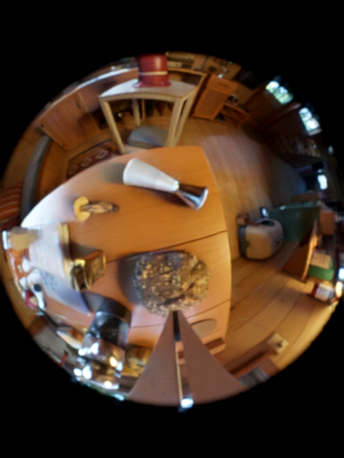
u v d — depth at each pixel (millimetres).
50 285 92
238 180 999
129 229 131
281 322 154
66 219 110
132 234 132
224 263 159
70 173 663
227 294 167
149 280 111
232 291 596
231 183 982
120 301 133
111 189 123
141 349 125
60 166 552
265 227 713
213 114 719
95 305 124
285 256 619
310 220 437
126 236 131
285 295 287
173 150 134
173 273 116
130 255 133
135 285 118
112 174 122
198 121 876
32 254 71
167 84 125
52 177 465
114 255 129
